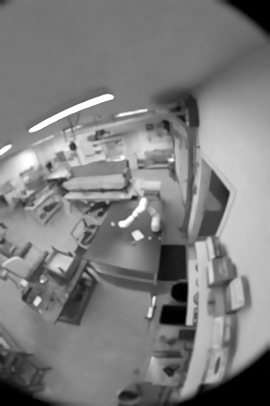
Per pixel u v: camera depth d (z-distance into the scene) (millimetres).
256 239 414
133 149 6693
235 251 625
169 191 4435
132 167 6850
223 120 732
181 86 1121
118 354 942
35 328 1323
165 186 4783
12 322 1323
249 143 471
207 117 1054
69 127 4379
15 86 385
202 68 523
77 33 202
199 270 767
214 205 3185
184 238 2651
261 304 187
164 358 453
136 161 6589
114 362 814
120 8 112
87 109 1904
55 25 137
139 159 6716
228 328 261
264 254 315
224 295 500
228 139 730
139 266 1719
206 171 1571
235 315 334
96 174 4251
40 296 1356
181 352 483
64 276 1500
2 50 134
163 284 1910
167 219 3335
